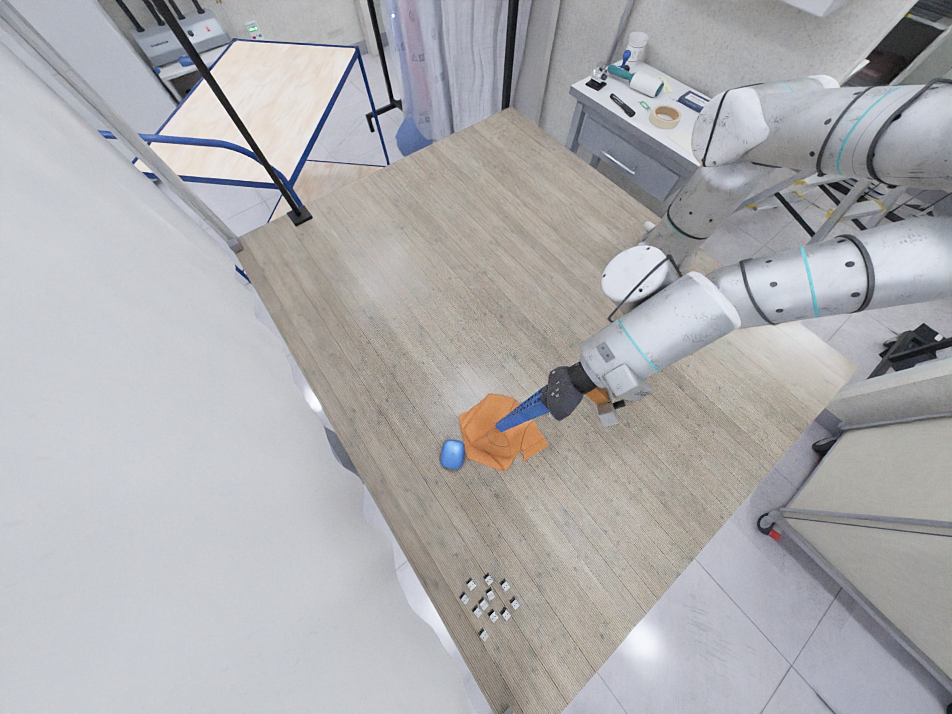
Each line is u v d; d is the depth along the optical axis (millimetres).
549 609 583
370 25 2759
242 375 530
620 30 1241
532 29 1487
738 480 673
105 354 293
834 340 1747
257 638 246
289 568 343
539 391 584
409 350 797
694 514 646
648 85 1133
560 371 563
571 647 561
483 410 709
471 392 752
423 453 696
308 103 1270
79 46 1637
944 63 1832
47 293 281
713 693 1162
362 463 687
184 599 231
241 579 284
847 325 1785
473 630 571
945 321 1795
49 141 441
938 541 842
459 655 1206
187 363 396
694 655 1206
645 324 437
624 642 1222
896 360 1538
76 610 177
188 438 329
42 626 162
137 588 210
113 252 405
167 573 233
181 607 224
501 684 542
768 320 459
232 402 441
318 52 1427
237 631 236
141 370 322
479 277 888
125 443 256
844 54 889
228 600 255
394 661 424
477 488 667
